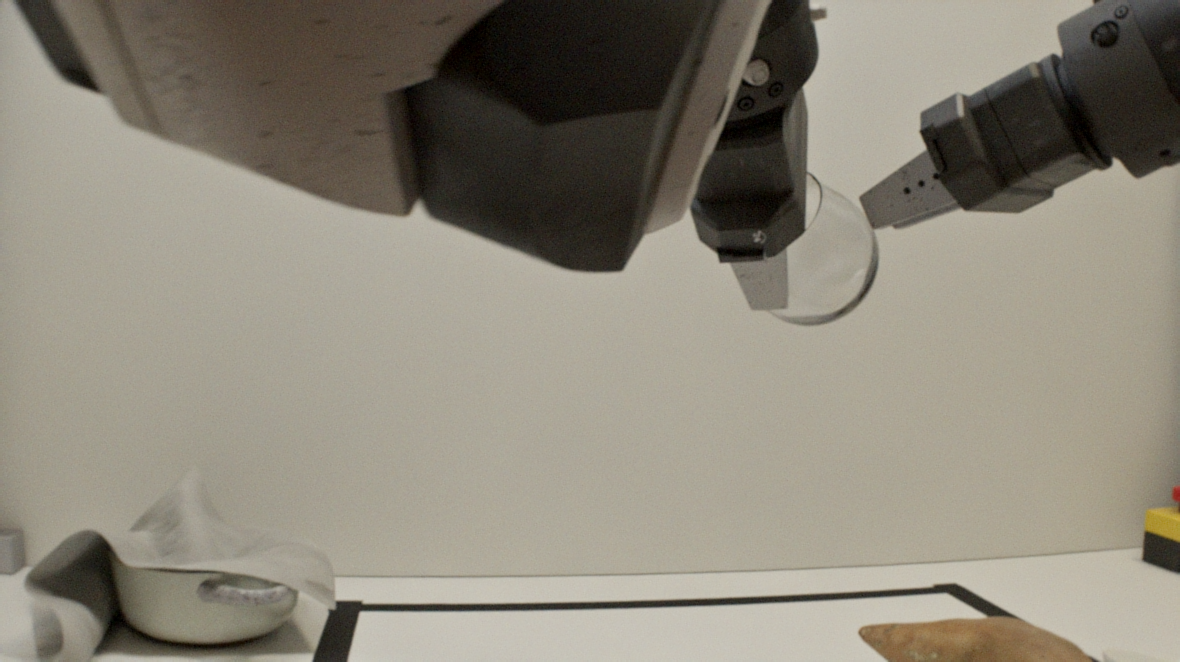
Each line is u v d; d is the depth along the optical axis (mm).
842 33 1028
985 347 1065
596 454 1014
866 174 1038
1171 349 1099
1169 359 1099
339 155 148
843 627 852
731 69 180
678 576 1020
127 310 947
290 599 788
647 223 205
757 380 1032
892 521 1059
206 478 964
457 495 998
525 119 139
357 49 126
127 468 953
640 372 1016
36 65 921
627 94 145
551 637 824
